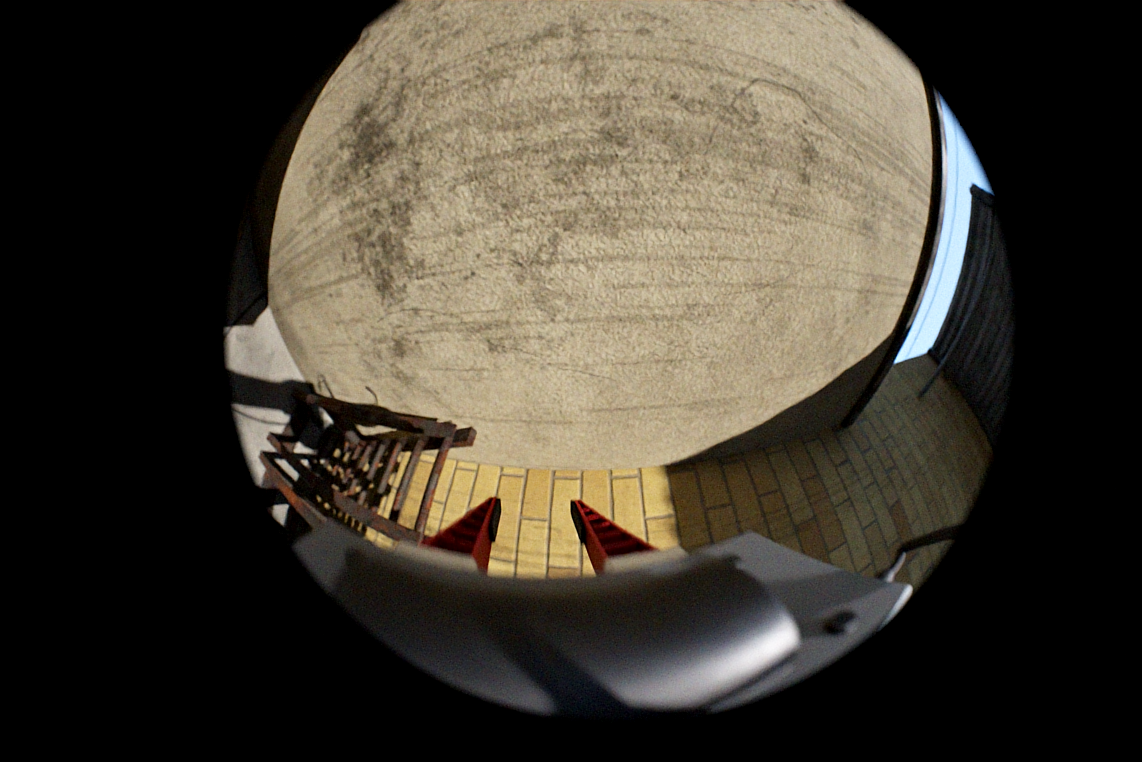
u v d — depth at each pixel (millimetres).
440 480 492
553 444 494
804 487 465
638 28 139
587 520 92
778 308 342
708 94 188
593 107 197
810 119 189
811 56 128
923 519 203
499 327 333
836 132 191
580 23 132
